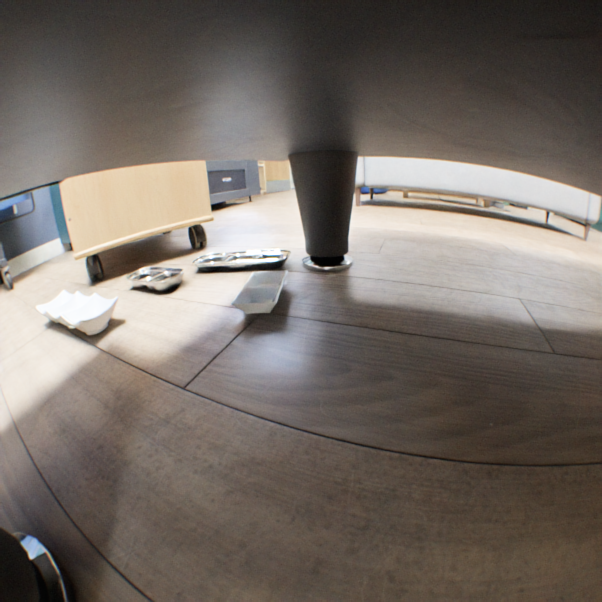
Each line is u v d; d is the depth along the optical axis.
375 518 0.142
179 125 0.153
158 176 0.636
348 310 0.407
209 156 0.363
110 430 0.208
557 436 0.158
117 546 0.109
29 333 0.393
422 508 0.142
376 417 0.225
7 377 0.259
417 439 0.197
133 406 0.241
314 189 0.480
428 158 0.493
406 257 0.636
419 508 0.142
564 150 0.133
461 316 0.368
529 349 0.277
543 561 0.071
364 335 0.344
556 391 0.205
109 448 0.189
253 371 0.293
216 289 0.515
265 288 0.448
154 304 0.472
